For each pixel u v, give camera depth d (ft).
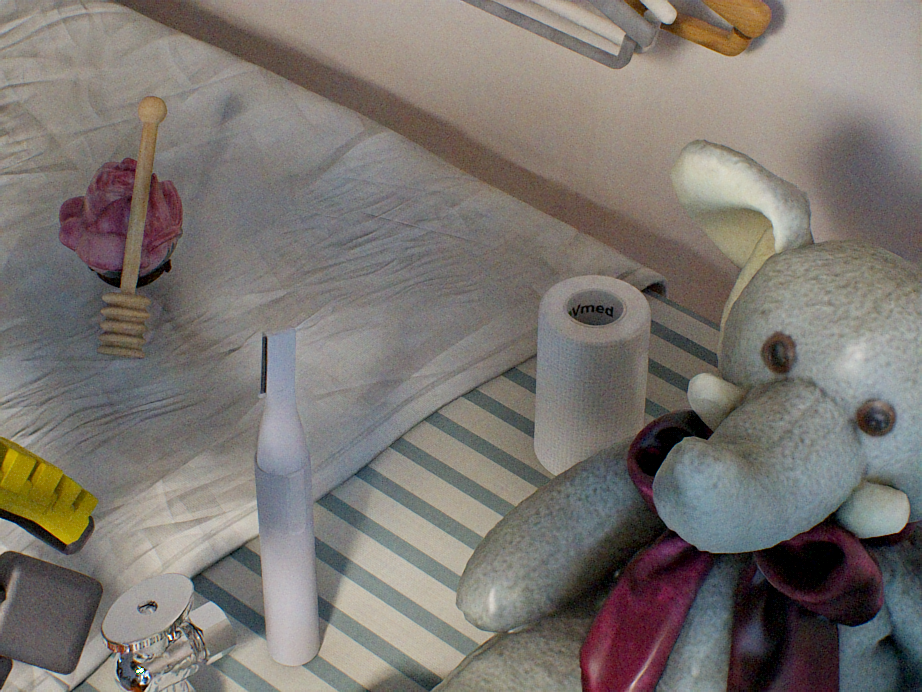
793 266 2.268
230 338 3.129
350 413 2.996
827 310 2.208
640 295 2.827
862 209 3.719
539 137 4.190
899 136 3.588
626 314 2.797
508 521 2.528
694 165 2.342
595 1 3.245
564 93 4.083
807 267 2.257
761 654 2.289
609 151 4.076
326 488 2.879
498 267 3.260
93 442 2.952
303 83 4.614
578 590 2.523
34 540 2.802
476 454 2.952
